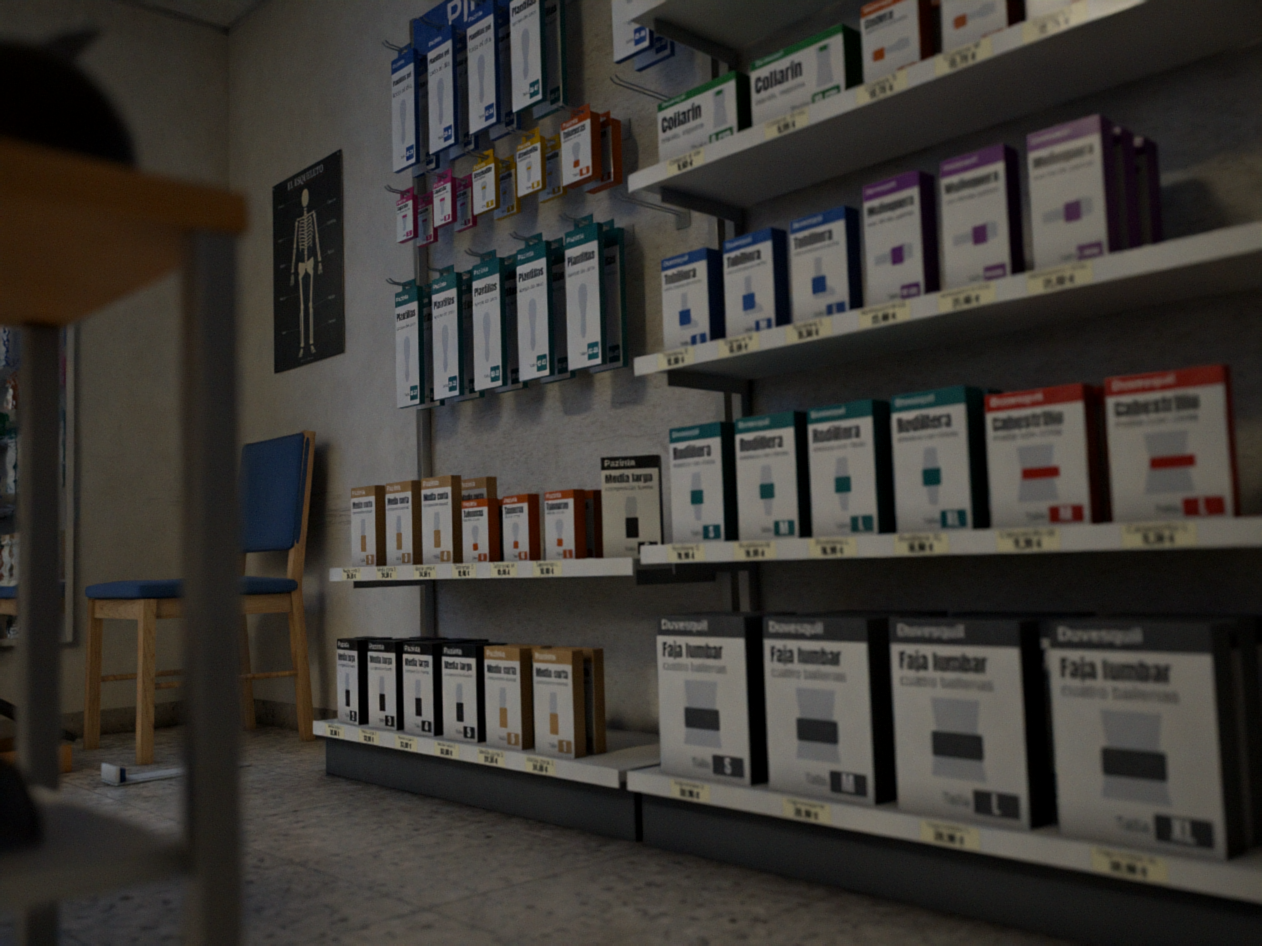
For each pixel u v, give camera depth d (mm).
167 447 3885
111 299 940
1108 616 1553
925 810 1609
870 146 1945
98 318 3763
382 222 3340
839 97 1772
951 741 1582
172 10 3991
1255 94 1610
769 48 2261
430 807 2389
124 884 715
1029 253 1850
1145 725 1392
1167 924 1367
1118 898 1410
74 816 845
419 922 1613
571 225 2687
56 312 979
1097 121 1510
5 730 3477
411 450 3193
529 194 2596
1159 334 1697
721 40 2243
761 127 1885
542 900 1700
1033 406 1562
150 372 3865
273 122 3868
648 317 2489
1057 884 1467
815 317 1836
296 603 3393
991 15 1625
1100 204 1504
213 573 743
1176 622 1389
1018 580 1848
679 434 2050
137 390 3831
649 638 2459
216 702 738
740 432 1944
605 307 2409
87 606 3401
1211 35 1562
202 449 745
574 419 2659
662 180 2055
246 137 4017
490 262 2681
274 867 1942
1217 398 1394
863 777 1684
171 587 3133
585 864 1896
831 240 1817
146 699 3070
